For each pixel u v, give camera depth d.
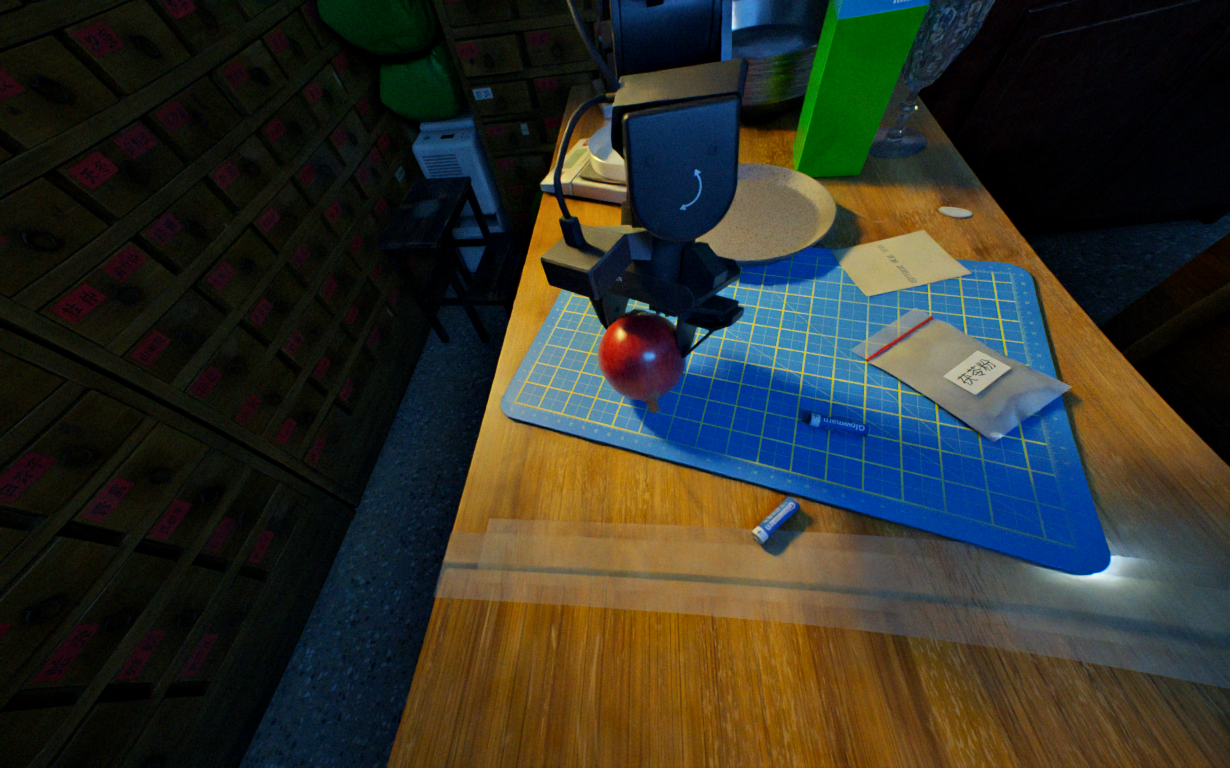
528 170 1.547
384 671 1.091
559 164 0.246
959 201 0.520
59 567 0.738
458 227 1.823
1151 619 0.285
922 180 0.551
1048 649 0.279
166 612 0.877
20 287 0.708
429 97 1.453
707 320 0.352
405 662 1.095
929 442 0.355
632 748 0.273
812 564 0.317
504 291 1.485
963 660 0.280
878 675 0.279
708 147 0.239
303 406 1.156
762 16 0.749
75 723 0.779
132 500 0.818
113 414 0.790
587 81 1.326
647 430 0.393
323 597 1.213
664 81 0.248
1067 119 1.304
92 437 0.767
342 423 1.282
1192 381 0.786
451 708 0.297
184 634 0.907
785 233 0.515
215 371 0.946
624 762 0.270
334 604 1.198
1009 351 0.394
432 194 1.478
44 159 0.739
